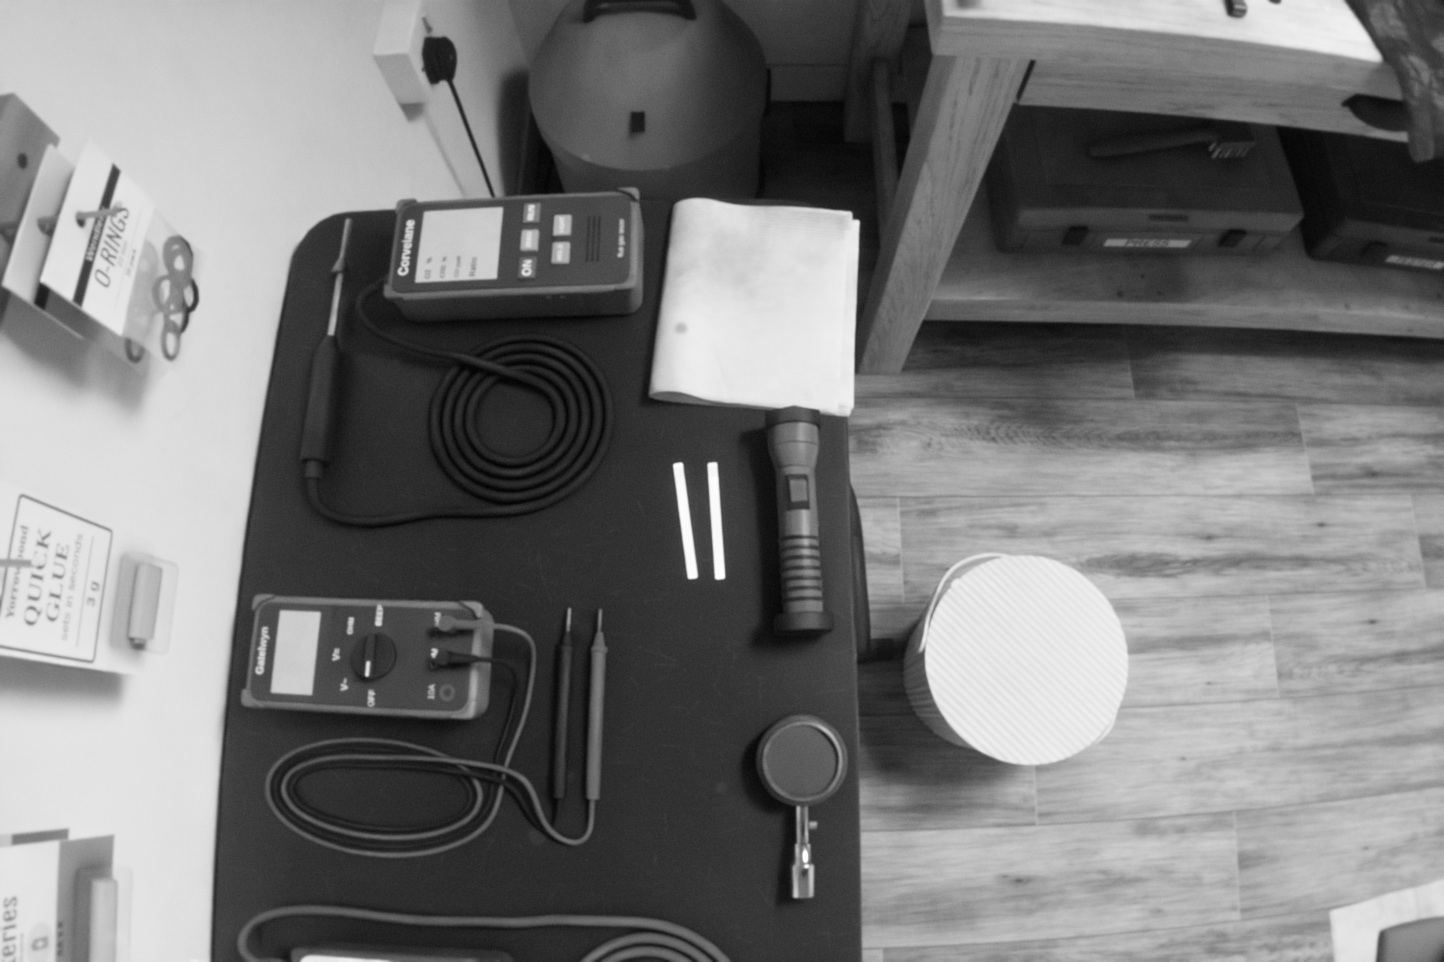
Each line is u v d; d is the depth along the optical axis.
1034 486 1.405
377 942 0.553
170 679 0.545
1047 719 1.061
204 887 0.564
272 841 0.571
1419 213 1.151
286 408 0.660
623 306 0.663
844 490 0.639
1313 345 1.475
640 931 0.556
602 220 0.654
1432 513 1.386
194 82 0.554
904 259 1.096
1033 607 1.099
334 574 0.624
